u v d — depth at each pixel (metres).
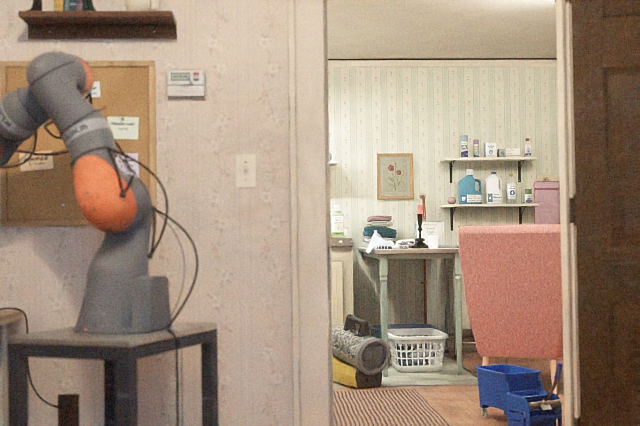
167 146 3.124
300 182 3.127
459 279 6.329
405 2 5.788
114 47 3.123
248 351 3.120
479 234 5.607
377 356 5.796
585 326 3.118
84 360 3.089
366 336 5.835
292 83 3.126
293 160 3.119
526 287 5.506
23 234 3.089
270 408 3.118
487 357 5.698
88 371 3.089
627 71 3.103
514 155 7.481
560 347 5.493
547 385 5.839
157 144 3.122
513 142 7.658
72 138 2.566
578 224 3.132
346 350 5.866
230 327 3.119
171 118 3.127
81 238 3.099
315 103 3.137
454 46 7.157
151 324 2.485
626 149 3.091
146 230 2.600
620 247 3.098
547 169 7.668
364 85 7.603
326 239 3.128
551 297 5.448
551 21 6.362
